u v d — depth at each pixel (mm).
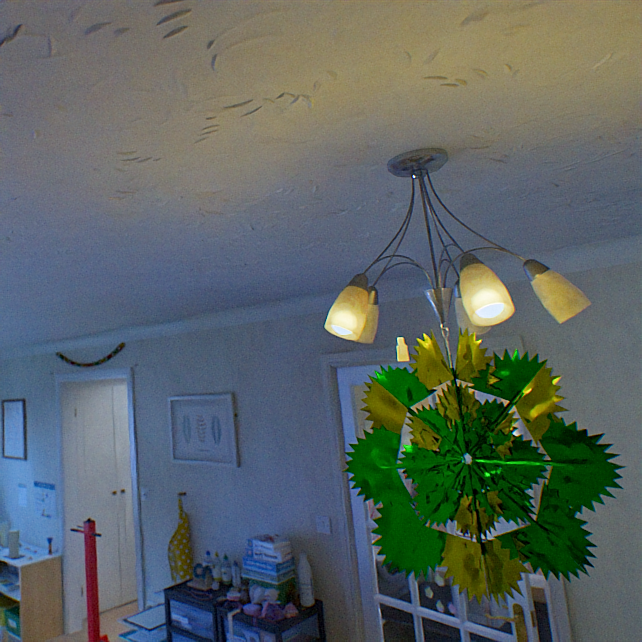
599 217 1775
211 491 3594
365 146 1110
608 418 2145
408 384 1090
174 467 3856
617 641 2045
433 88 890
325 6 676
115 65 779
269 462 3294
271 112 945
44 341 5020
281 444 3246
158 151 1078
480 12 696
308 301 3176
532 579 3267
